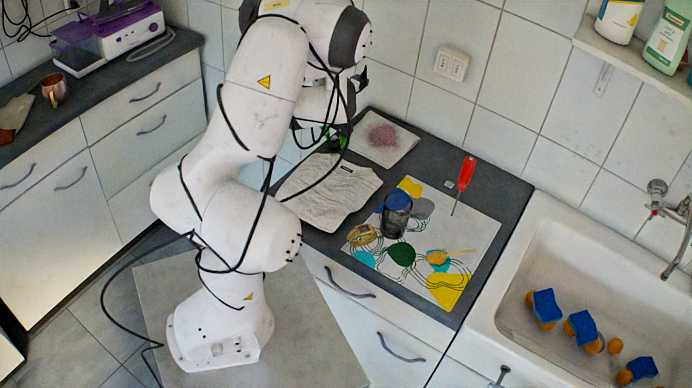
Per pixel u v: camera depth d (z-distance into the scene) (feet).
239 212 2.161
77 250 5.770
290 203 3.909
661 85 2.564
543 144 4.178
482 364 3.670
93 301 6.362
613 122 3.615
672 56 2.541
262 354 3.025
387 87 4.857
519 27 3.650
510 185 4.462
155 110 5.920
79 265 5.915
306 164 4.255
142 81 5.475
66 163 5.014
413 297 3.531
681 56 2.528
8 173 4.310
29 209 4.776
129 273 6.770
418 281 3.611
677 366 3.984
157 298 3.225
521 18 3.592
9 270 4.818
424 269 3.693
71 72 5.057
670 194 3.602
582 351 4.217
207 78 6.488
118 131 5.525
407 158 4.586
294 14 2.233
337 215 3.849
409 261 3.736
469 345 3.620
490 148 4.565
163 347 2.975
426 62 4.407
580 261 4.254
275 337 3.120
